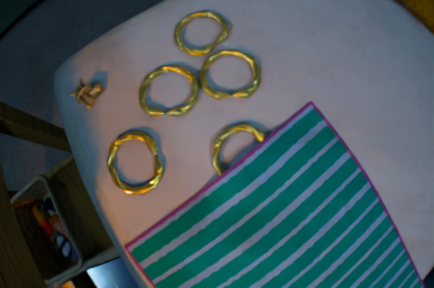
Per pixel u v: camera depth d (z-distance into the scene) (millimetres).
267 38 329
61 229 599
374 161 303
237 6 339
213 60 317
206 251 285
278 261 283
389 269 276
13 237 216
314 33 332
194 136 308
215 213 292
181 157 304
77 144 311
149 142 297
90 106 310
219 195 292
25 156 889
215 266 282
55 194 544
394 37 335
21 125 354
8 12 852
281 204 293
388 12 345
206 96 316
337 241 286
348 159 301
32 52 974
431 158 303
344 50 328
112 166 293
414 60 329
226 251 285
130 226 291
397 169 301
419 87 321
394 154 304
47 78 946
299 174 298
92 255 603
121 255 297
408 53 331
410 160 303
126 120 312
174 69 312
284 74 320
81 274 581
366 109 314
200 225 290
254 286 278
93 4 1009
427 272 273
